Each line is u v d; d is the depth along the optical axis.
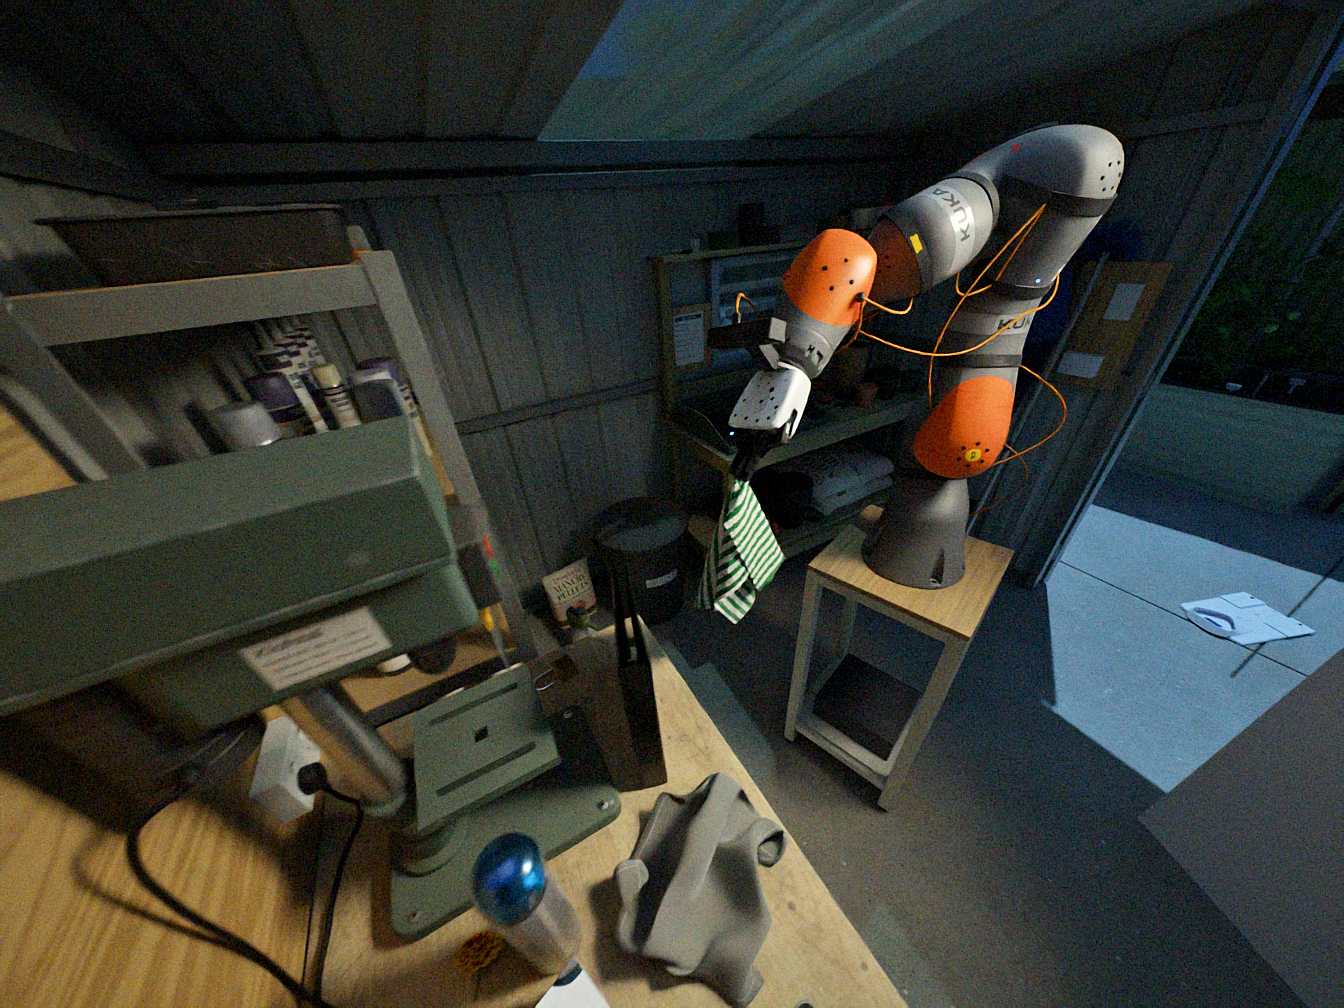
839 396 2.096
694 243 1.655
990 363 0.791
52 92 0.770
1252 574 2.137
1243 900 1.113
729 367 2.124
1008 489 2.124
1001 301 0.746
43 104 0.738
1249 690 1.654
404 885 0.572
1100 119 1.484
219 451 0.897
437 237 1.423
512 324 1.631
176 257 0.506
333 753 0.450
